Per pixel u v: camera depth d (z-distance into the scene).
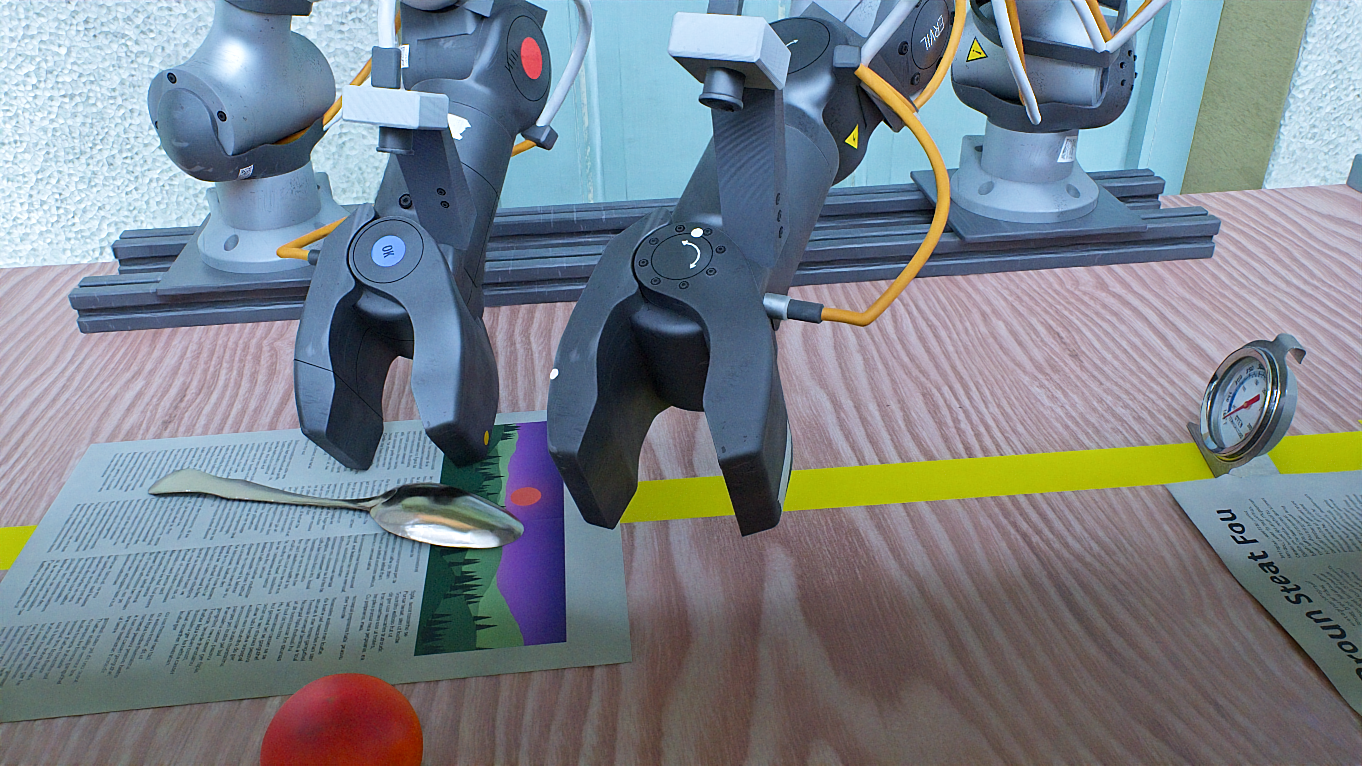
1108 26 0.721
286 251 0.604
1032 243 0.784
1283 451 0.595
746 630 0.487
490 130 0.614
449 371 0.543
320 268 0.565
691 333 0.457
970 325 0.728
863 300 0.763
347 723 0.385
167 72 0.678
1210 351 0.690
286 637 0.490
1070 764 0.421
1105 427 0.619
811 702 0.451
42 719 0.454
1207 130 1.411
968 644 0.477
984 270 0.791
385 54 0.489
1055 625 0.486
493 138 0.616
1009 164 0.787
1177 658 0.467
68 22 1.085
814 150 0.524
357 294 0.566
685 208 0.502
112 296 0.735
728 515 0.559
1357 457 0.589
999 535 0.540
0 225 1.182
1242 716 0.440
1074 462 0.591
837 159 0.543
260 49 0.690
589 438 0.436
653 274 0.463
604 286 0.465
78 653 0.485
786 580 0.515
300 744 0.381
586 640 0.484
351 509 0.570
